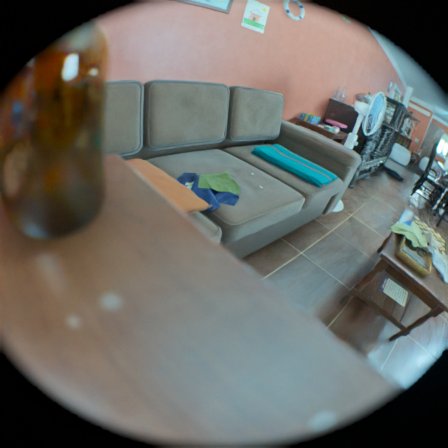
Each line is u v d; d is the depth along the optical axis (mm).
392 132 2657
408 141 5925
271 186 1034
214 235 730
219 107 1101
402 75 3379
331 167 1395
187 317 103
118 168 207
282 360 89
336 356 91
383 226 1799
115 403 57
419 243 831
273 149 1362
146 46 814
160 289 113
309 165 1298
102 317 92
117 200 166
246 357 89
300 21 1120
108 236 135
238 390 74
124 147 903
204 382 76
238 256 1059
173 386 72
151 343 87
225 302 114
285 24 1098
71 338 77
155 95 868
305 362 89
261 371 83
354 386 75
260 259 1230
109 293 104
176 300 109
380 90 2978
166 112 941
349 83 2191
